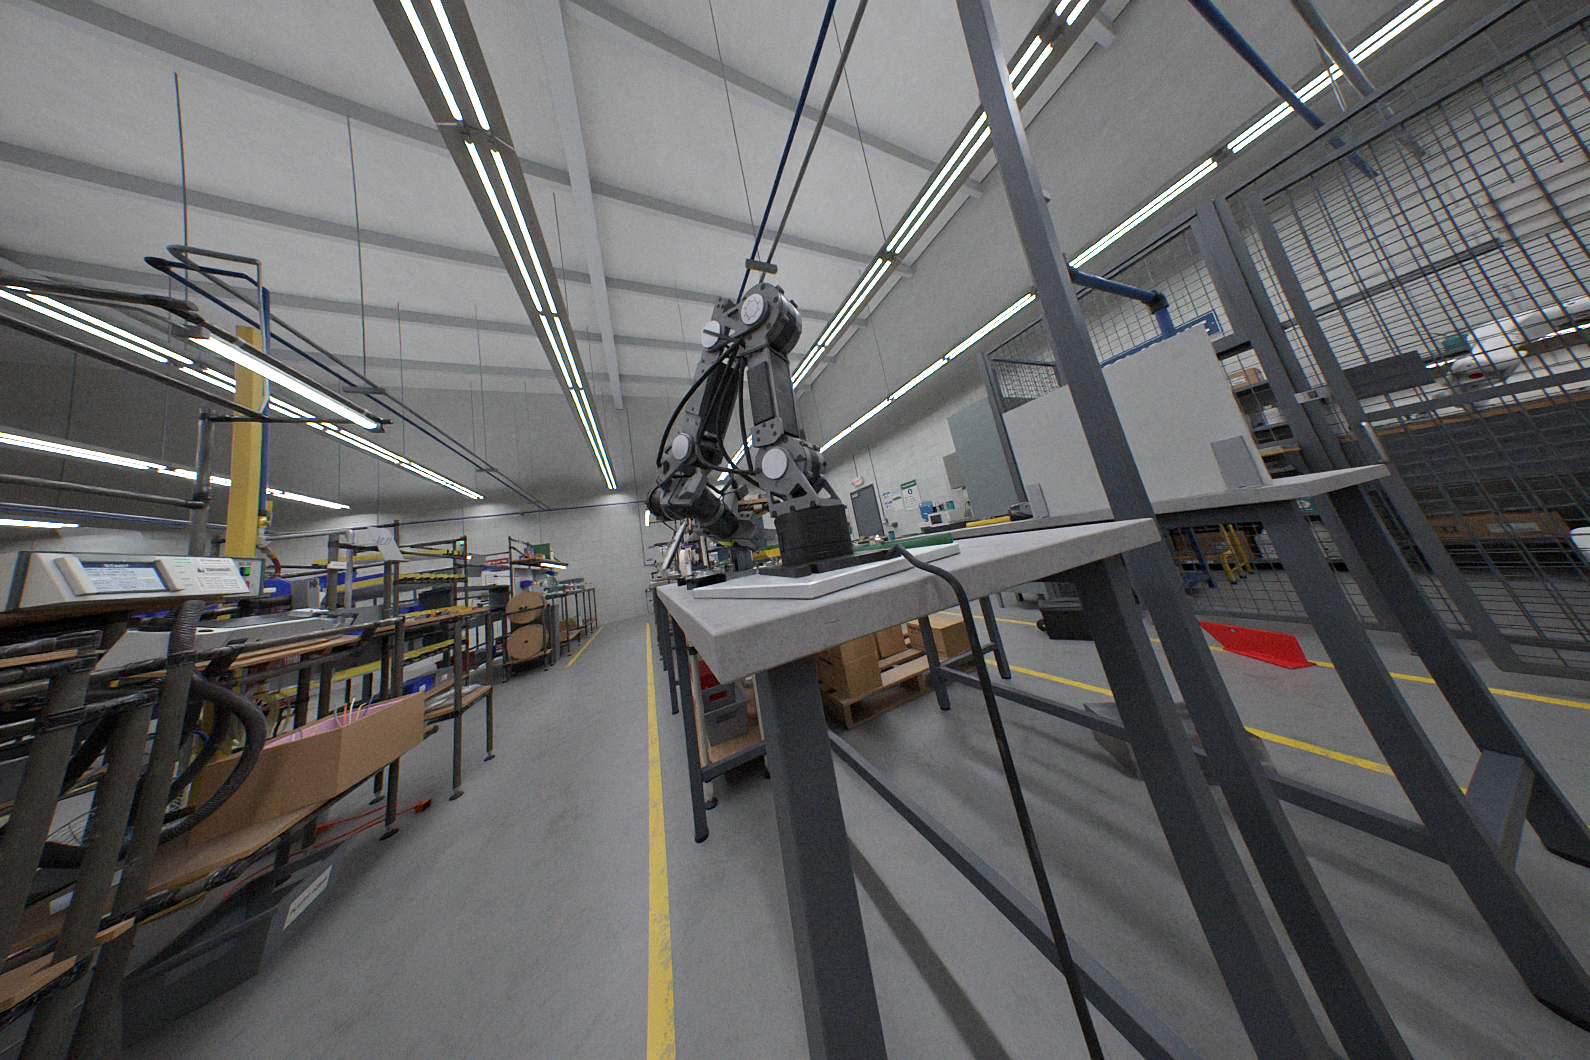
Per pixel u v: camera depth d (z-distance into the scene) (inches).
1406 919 28.82
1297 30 121.53
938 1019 25.60
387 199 166.98
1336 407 115.78
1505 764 32.21
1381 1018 19.89
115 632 42.49
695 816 44.24
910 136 176.24
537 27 115.15
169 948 42.15
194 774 48.95
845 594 10.03
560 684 132.30
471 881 46.32
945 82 159.35
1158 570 23.32
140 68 130.12
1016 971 27.31
